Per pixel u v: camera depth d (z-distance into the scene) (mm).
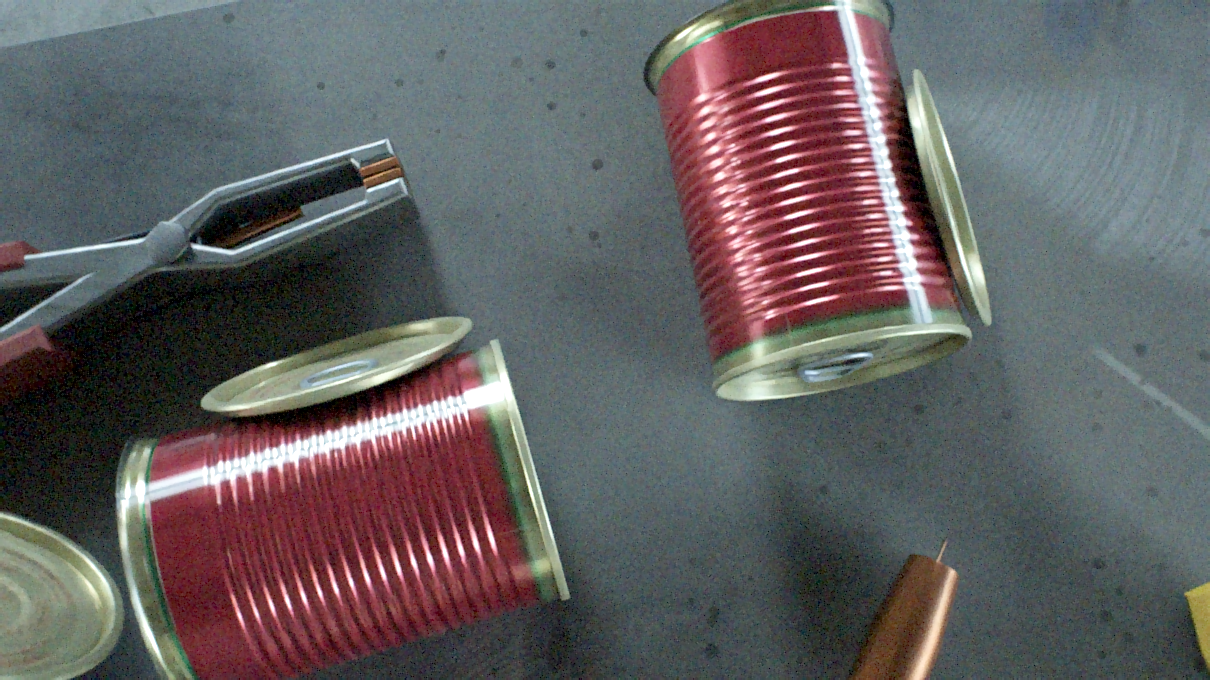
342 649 340
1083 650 398
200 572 321
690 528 409
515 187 442
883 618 382
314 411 346
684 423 419
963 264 360
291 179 412
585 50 458
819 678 396
